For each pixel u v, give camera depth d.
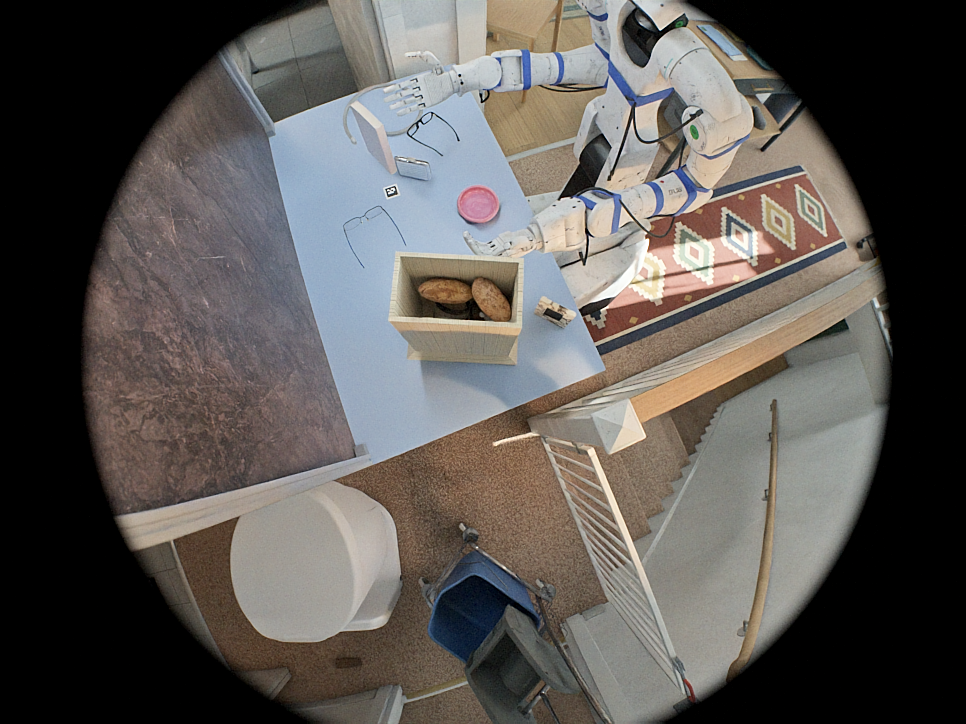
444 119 1.114
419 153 1.086
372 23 1.072
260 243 0.776
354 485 1.665
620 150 0.834
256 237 0.764
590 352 0.978
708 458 2.873
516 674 1.091
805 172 2.082
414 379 0.954
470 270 0.740
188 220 0.510
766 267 1.925
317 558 1.066
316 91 2.098
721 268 1.913
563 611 1.576
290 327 0.789
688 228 1.954
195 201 0.545
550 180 1.993
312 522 1.087
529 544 1.633
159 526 0.264
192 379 0.415
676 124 1.792
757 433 2.875
